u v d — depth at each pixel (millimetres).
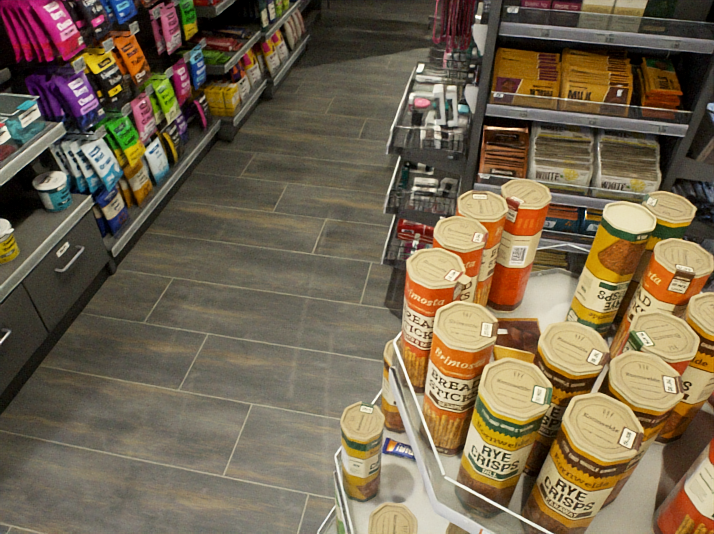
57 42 2019
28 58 2082
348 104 4109
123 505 1828
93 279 2504
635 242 822
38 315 2148
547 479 625
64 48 2040
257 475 1912
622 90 1754
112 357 2300
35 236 2167
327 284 2641
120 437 2019
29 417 2079
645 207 860
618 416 575
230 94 3522
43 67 2225
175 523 1785
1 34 2177
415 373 845
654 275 779
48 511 1809
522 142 1975
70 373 2236
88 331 2408
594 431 562
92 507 1821
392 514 862
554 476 606
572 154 1909
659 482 765
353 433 970
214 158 3515
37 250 2097
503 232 909
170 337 2385
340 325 2443
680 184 2066
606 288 887
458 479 725
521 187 901
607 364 917
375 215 3060
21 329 2066
